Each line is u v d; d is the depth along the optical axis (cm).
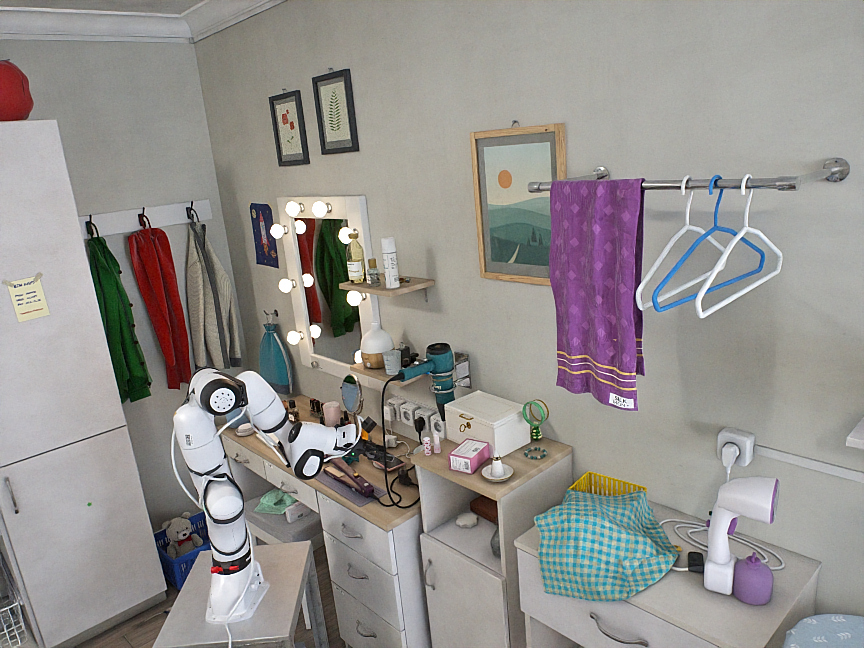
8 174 221.1
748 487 130.6
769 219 136.8
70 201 235.9
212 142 320.3
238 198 314.4
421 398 244.7
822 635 119.9
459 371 223.2
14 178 222.6
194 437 177.5
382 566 206.8
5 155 219.7
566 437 195.4
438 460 192.8
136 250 296.9
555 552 156.5
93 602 261.1
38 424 238.6
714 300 150.4
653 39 145.5
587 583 149.2
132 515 267.7
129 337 292.6
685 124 145.1
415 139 211.7
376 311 249.6
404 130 214.5
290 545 219.0
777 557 148.6
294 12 243.3
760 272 141.0
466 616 196.3
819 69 122.8
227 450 284.2
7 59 258.4
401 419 249.0
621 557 151.2
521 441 195.8
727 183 114.1
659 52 145.2
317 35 236.3
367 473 230.9
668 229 154.5
